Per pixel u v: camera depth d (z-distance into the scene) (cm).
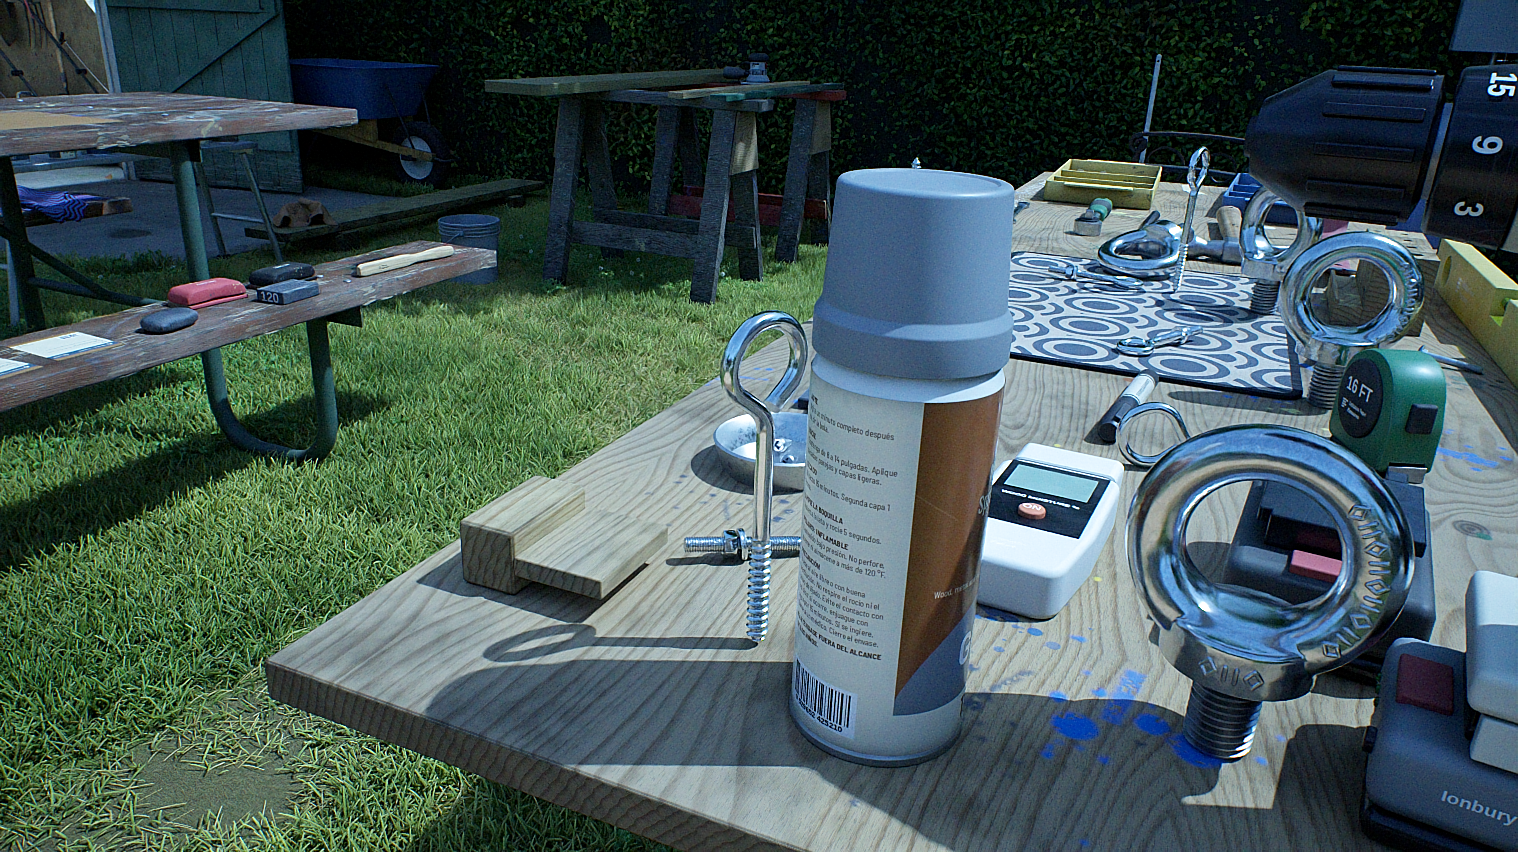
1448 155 29.1
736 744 38.0
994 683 42.2
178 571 191.0
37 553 194.5
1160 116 474.3
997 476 55.2
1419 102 29.8
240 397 276.0
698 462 62.0
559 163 405.1
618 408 283.3
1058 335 89.7
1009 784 36.5
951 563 34.7
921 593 34.7
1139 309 99.4
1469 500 61.1
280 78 556.6
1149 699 41.5
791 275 428.1
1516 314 84.9
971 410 32.8
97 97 265.9
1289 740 39.4
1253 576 43.7
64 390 165.7
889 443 32.8
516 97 612.4
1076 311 97.7
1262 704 41.5
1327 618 34.8
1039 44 486.1
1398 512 33.3
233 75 563.8
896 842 33.7
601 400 290.9
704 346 339.0
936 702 36.7
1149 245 115.6
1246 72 458.9
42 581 185.7
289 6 660.3
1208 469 35.5
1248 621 36.4
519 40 598.6
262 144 570.4
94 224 486.7
